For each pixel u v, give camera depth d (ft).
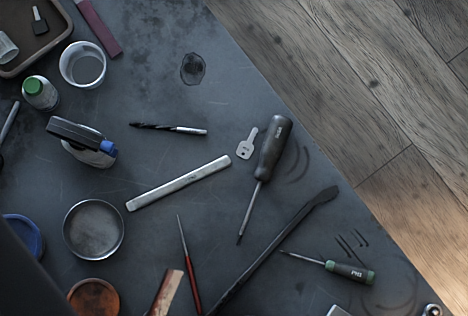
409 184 7.931
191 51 4.989
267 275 4.838
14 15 5.005
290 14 8.118
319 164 4.913
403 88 8.037
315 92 8.030
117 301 4.587
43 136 4.928
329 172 4.908
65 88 4.962
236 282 4.751
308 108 8.012
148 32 5.002
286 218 4.876
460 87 8.039
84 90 4.960
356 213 4.880
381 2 8.134
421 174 7.942
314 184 4.899
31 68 4.975
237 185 4.898
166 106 4.951
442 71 8.057
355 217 4.878
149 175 4.903
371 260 4.849
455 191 7.924
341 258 4.850
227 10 8.122
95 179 4.900
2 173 4.902
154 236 4.862
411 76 8.051
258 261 4.818
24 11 5.008
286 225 4.871
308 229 4.869
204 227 4.869
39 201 4.884
